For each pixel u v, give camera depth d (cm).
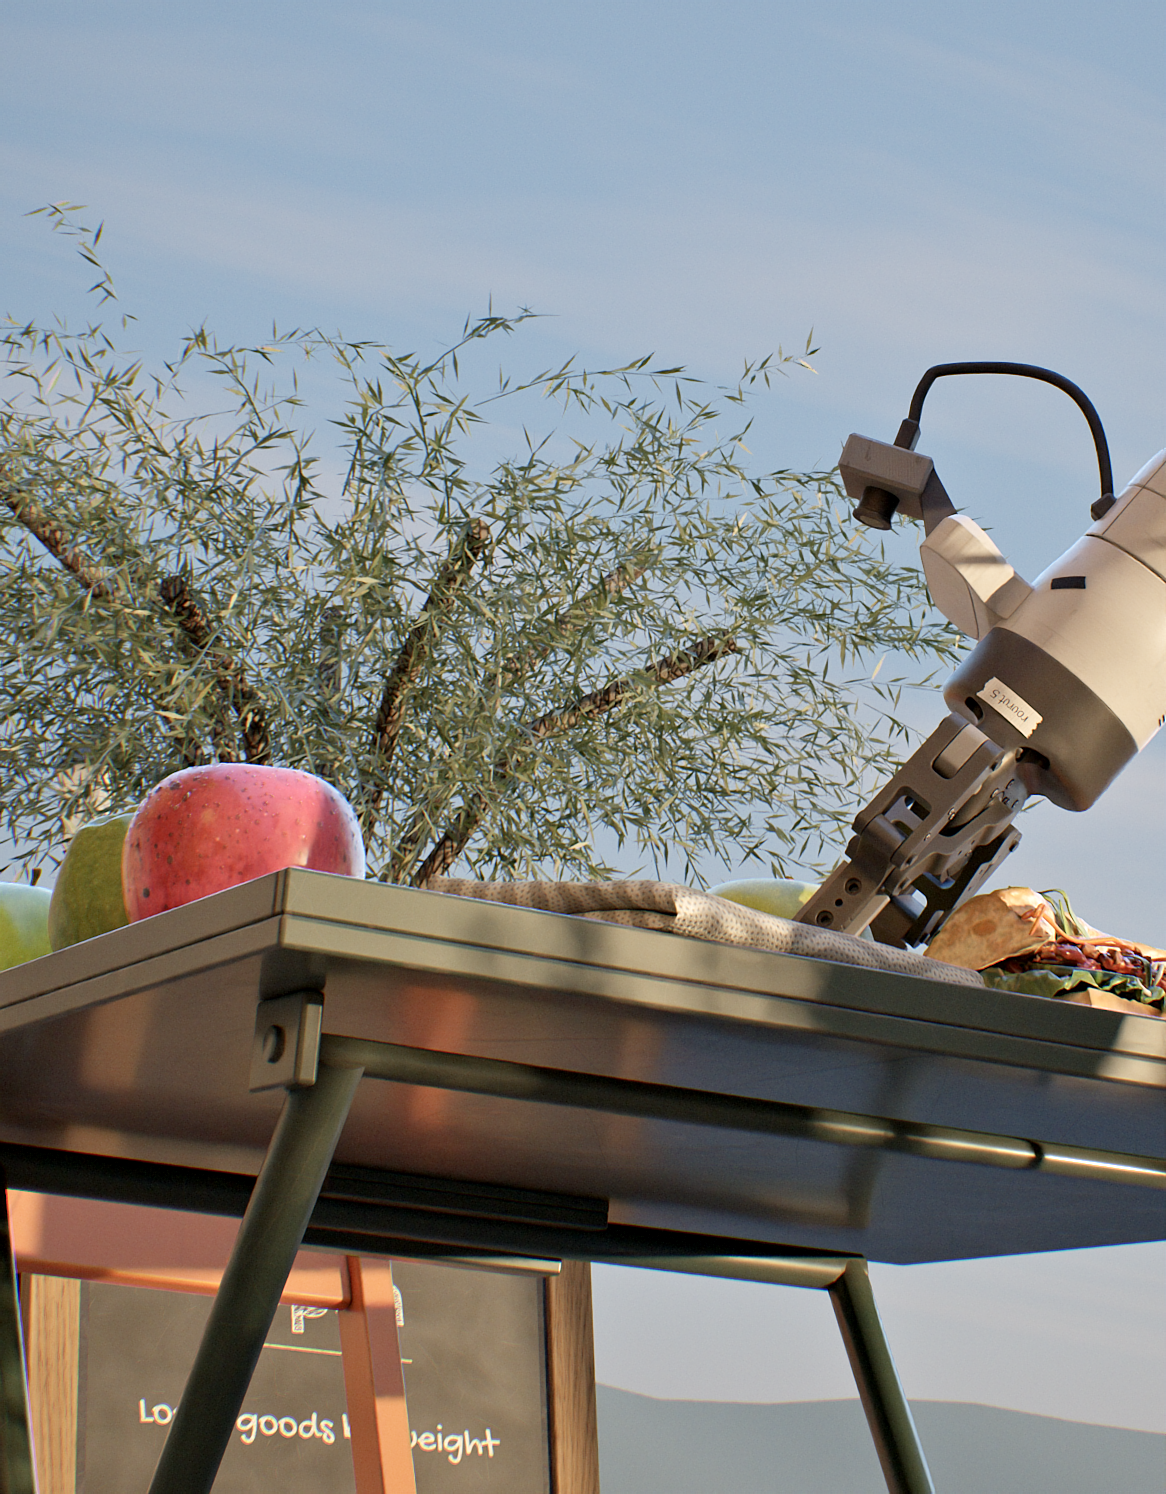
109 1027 120.1
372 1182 154.9
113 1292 286.8
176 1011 115.7
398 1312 301.6
